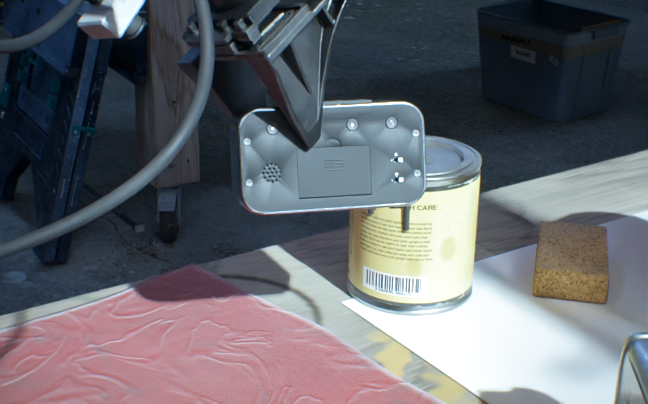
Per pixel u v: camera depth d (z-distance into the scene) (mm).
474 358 901
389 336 933
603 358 906
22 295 3172
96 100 3239
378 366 884
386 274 956
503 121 4715
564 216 1178
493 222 1159
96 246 3482
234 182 804
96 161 4166
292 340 919
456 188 932
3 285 3226
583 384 869
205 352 900
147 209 3760
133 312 958
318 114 779
